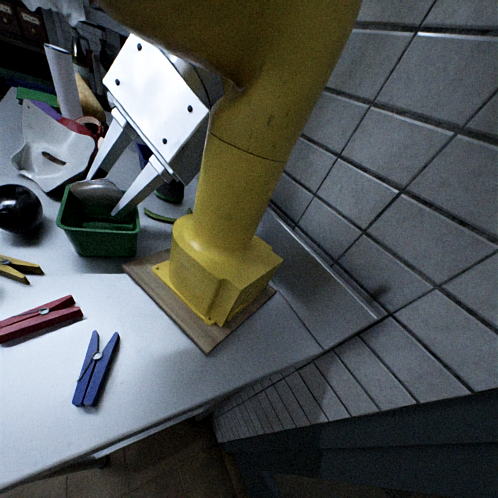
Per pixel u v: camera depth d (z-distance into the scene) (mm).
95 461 598
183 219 251
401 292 221
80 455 151
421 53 179
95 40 1833
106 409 172
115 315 232
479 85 156
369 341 259
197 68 205
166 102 217
